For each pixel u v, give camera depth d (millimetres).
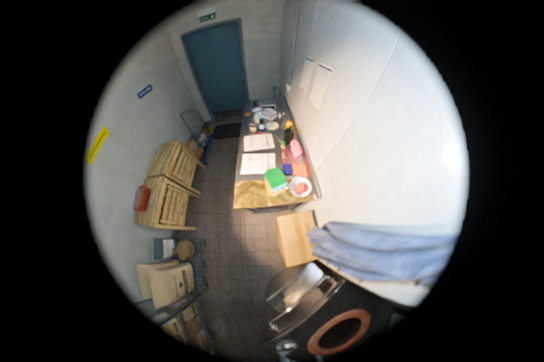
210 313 717
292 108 1213
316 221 835
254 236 1362
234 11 517
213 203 1551
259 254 1249
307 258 644
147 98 715
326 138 607
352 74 293
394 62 113
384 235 174
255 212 1338
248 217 1484
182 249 897
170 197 961
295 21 492
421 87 79
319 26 300
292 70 963
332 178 590
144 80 545
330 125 544
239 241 1316
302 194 756
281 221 771
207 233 1328
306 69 655
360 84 278
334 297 402
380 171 282
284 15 626
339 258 295
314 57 498
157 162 955
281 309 539
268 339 251
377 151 286
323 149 660
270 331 329
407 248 112
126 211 529
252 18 701
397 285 128
